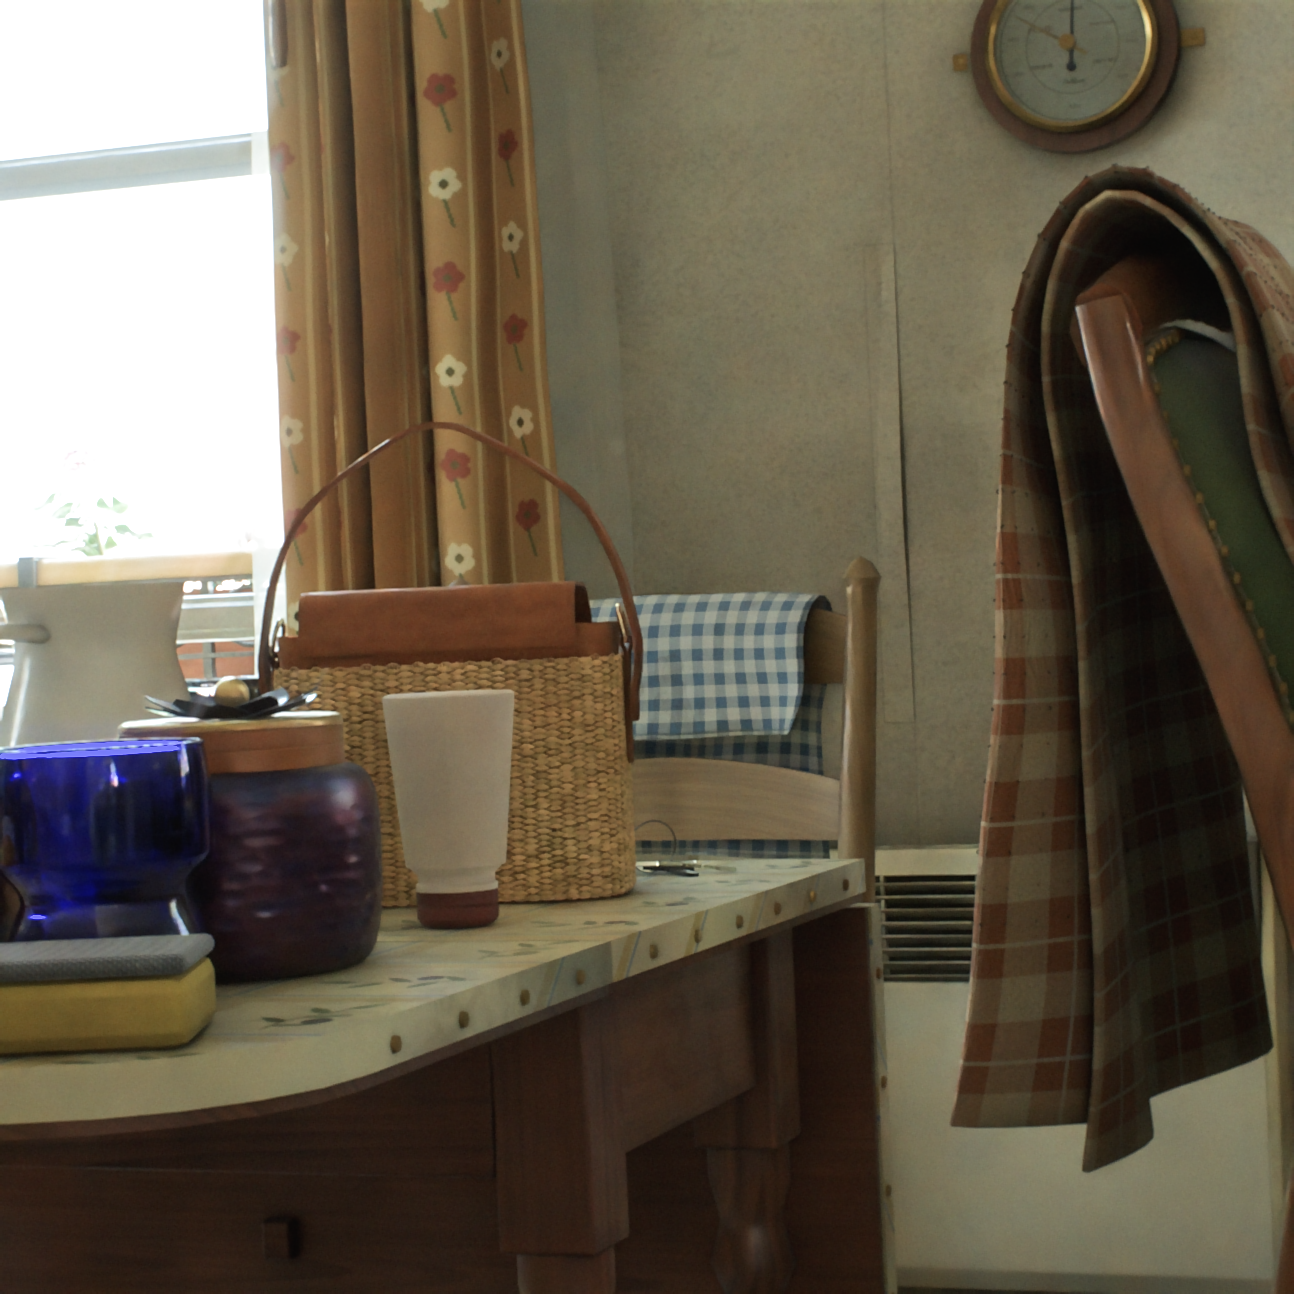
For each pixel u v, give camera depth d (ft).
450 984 3.868
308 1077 3.432
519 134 9.324
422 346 9.325
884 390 9.660
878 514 9.679
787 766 8.118
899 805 9.683
